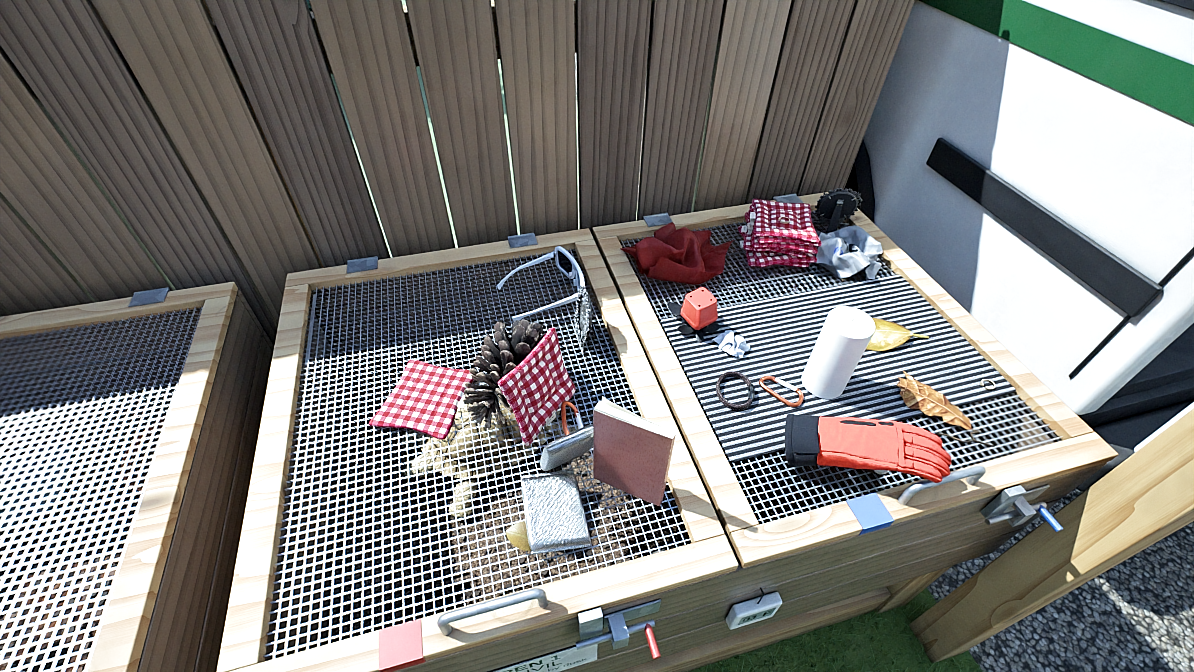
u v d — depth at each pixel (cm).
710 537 76.6
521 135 111.7
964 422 91.0
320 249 117.4
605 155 120.0
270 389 93.3
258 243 112.7
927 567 106.8
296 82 94.3
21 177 93.2
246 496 100.5
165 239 107.1
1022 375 97.8
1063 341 114.0
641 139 119.8
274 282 120.0
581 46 102.8
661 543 100.4
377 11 90.3
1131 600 142.7
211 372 96.5
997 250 124.6
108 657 65.4
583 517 77.7
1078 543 91.3
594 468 81.9
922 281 115.3
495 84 103.4
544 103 108.4
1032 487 86.5
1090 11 98.5
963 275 134.5
